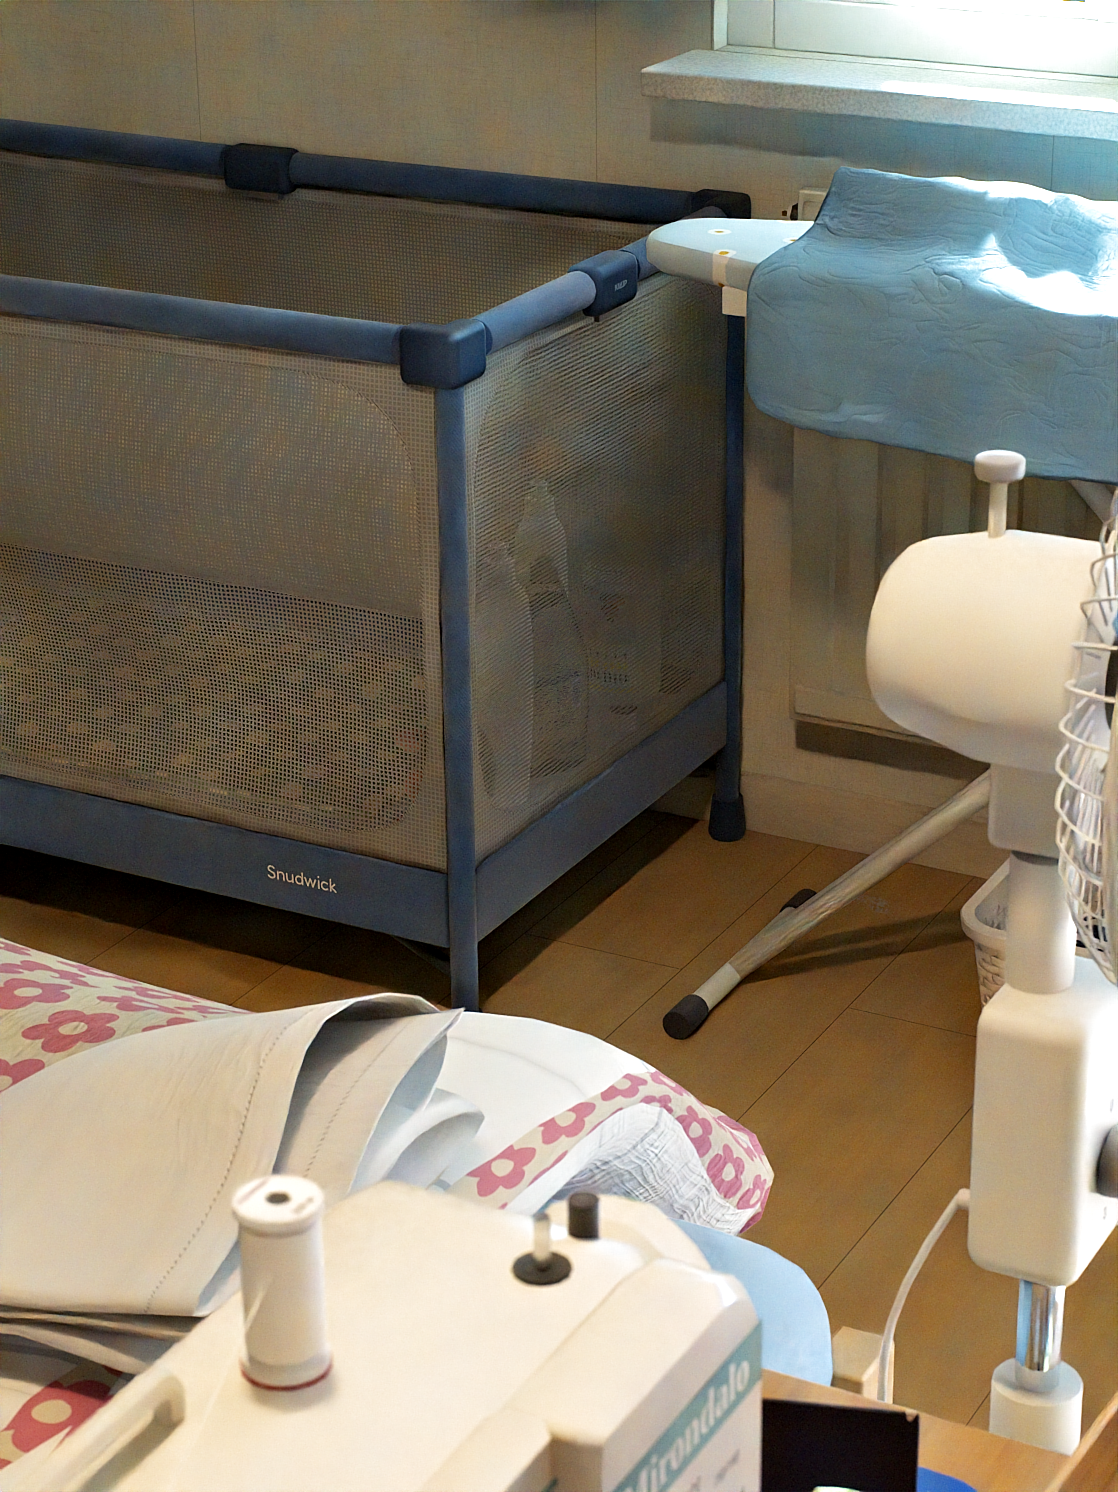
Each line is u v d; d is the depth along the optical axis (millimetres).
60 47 3798
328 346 2954
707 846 3663
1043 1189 1446
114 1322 1485
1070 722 1296
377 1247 934
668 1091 1890
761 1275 1826
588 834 3345
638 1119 1866
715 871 3599
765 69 3286
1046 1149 1438
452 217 3582
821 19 3352
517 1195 1730
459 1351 883
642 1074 1881
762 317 2917
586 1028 3251
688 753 3538
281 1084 1591
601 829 3371
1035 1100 1432
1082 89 3170
